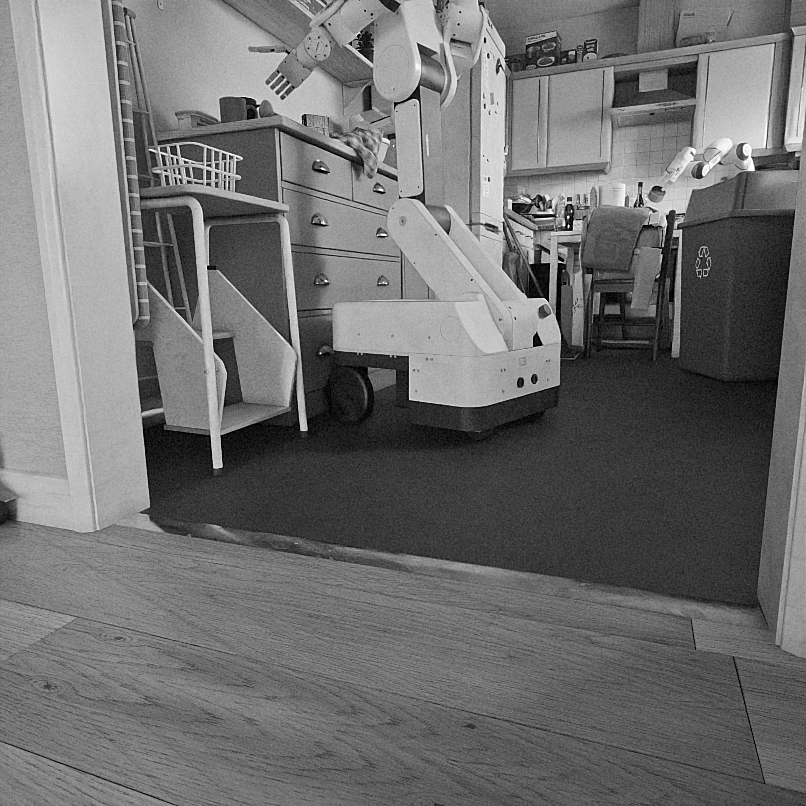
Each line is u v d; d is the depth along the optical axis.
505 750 0.548
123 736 0.574
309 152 1.899
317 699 0.621
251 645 0.718
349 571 0.904
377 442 1.668
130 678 0.660
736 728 0.571
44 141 0.952
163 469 1.447
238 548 0.992
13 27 0.924
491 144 3.256
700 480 1.295
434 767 0.530
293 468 1.436
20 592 0.857
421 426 1.853
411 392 1.677
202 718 0.596
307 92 2.716
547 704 0.608
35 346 1.054
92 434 1.054
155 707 0.613
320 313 2.026
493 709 0.602
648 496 1.202
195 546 1.003
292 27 2.375
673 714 0.591
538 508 1.147
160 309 1.409
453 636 0.730
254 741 0.564
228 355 1.923
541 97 4.996
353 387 1.851
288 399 1.690
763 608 0.768
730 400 2.181
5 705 0.620
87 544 1.018
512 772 0.523
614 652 0.692
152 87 1.871
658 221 3.161
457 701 0.615
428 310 1.600
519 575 0.875
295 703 0.616
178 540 1.029
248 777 0.523
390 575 0.889
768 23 4.617
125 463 1.126
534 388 1.772
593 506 1.153
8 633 0.753
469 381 1.558
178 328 1.400
